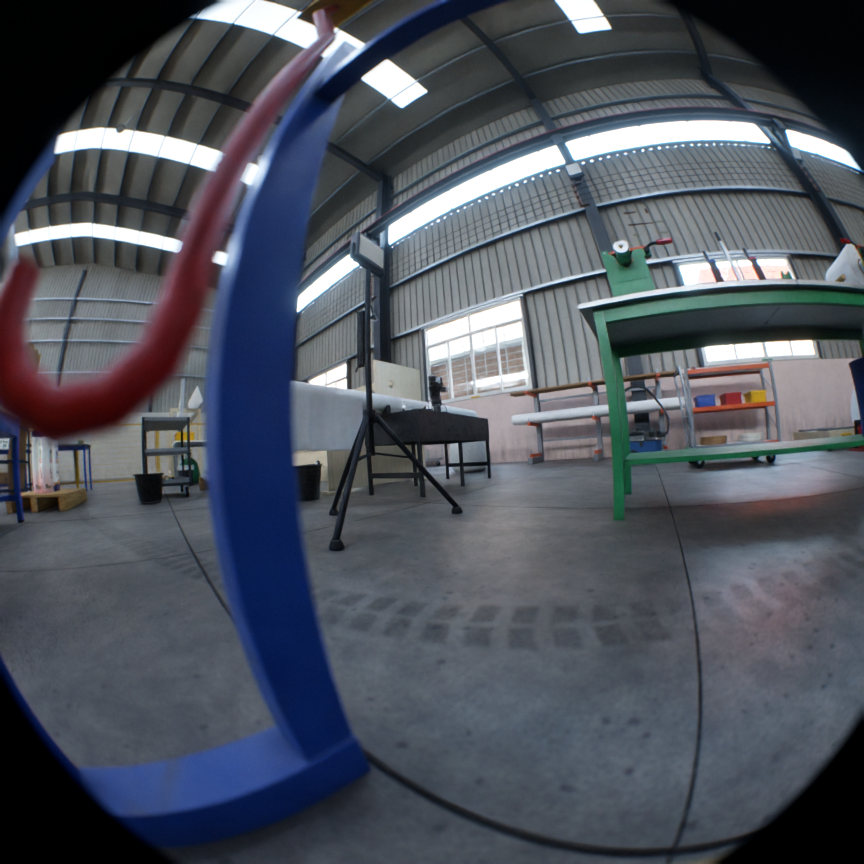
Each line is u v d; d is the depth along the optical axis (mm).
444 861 66
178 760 79
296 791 111
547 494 1758
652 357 4527
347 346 9689
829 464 922
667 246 4009
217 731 169
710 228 3337
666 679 231
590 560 678
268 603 151
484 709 262
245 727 192
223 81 2202
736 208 2795
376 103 4970
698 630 296
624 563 617
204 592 523
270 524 161
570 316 5438
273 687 138
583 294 5203
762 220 2468
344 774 149
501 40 2532
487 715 251
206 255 80
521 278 6002
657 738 151
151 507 1658
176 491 2970
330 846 70
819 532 356
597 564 645
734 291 665
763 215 2416
